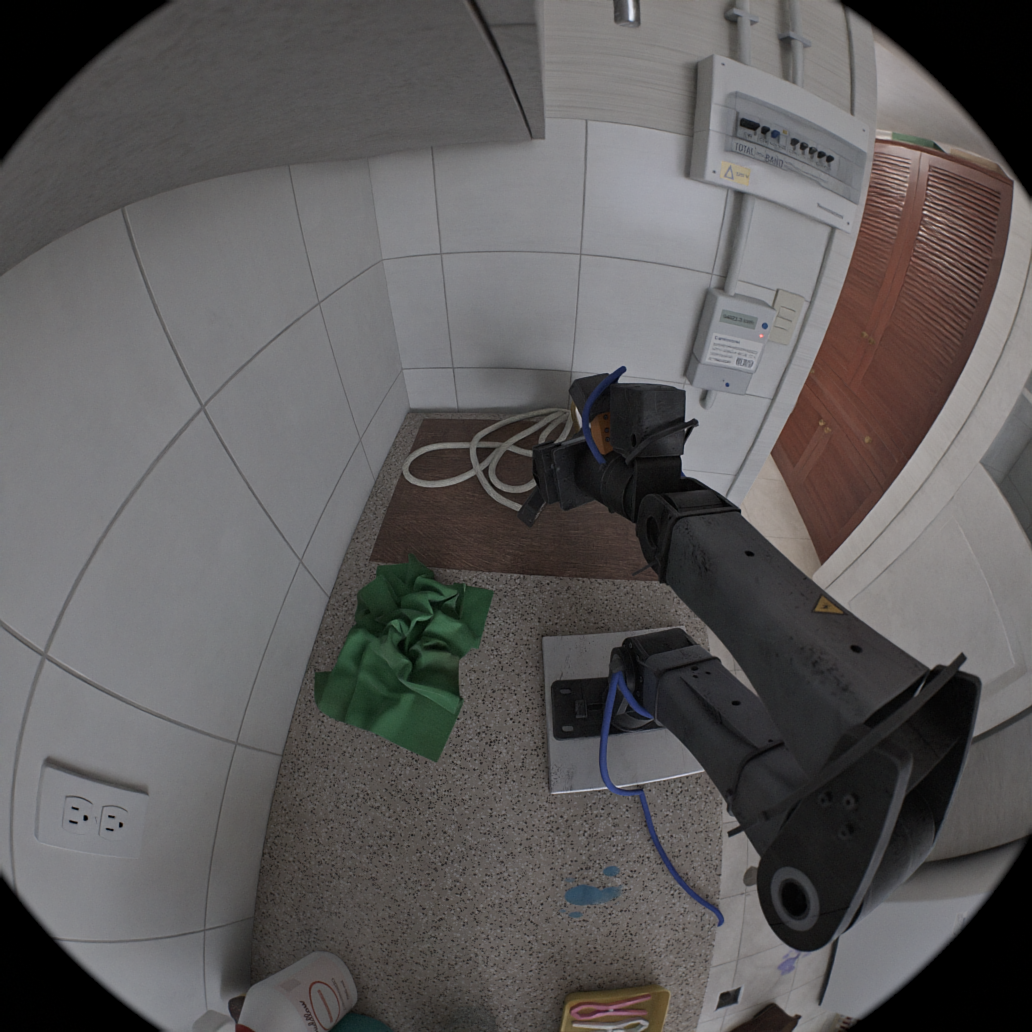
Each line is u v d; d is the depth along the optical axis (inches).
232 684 12.36
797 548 63.72
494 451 28.31
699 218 18.19
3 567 3.37
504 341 28.01
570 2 7.23
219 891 7.76
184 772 8.65
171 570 9.63
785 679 4.92
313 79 2.79
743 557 7.48
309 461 18.46
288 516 16.91
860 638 4.52
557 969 8.40
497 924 10.17
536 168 17.45
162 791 7.32
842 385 52.09
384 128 8.21
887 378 39.93
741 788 5.76
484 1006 6.98
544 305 25.31
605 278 23.03
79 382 5.38
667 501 10.41
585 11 7.72
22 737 2.80
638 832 12.74
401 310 26.36
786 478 75.28
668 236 19.74
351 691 17.43
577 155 16.42
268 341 13.58
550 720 16.10
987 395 18.19
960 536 24.14
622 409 12.02
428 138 11.98
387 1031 5.08
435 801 14.14
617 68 11.03
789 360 24.60
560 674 17.57
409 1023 5.88
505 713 16.97
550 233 20.97
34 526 4.43
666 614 20.00
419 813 13.72
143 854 5.24
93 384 5.88
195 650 10.51
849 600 46.01
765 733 6.47
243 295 11.28
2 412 3.05
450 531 24.18
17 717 2.87
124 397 7.10
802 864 3.03
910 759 2.07
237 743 12.00
